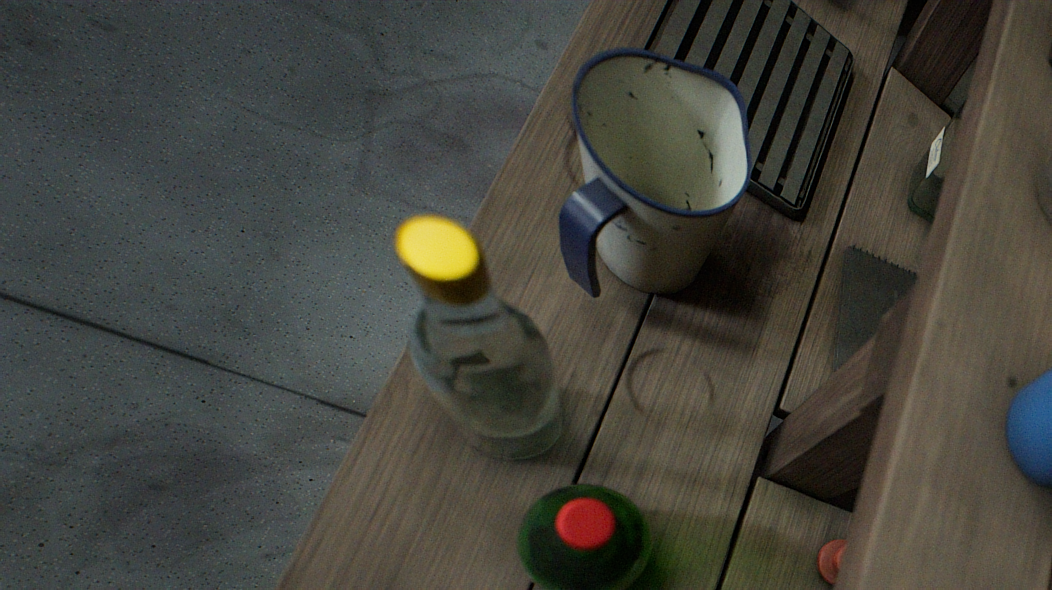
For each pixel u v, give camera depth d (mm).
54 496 559
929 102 724
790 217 598
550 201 477
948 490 280
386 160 727
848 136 649
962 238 303
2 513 542
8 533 543
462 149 773
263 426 643
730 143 444
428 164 751
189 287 623
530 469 449
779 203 576
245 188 655
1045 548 312
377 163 722
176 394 610
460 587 417
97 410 580
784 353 577
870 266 633
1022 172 335
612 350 490
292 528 646
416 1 763
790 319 585
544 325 464
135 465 589
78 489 568
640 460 493
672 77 407
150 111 621
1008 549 297
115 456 583
